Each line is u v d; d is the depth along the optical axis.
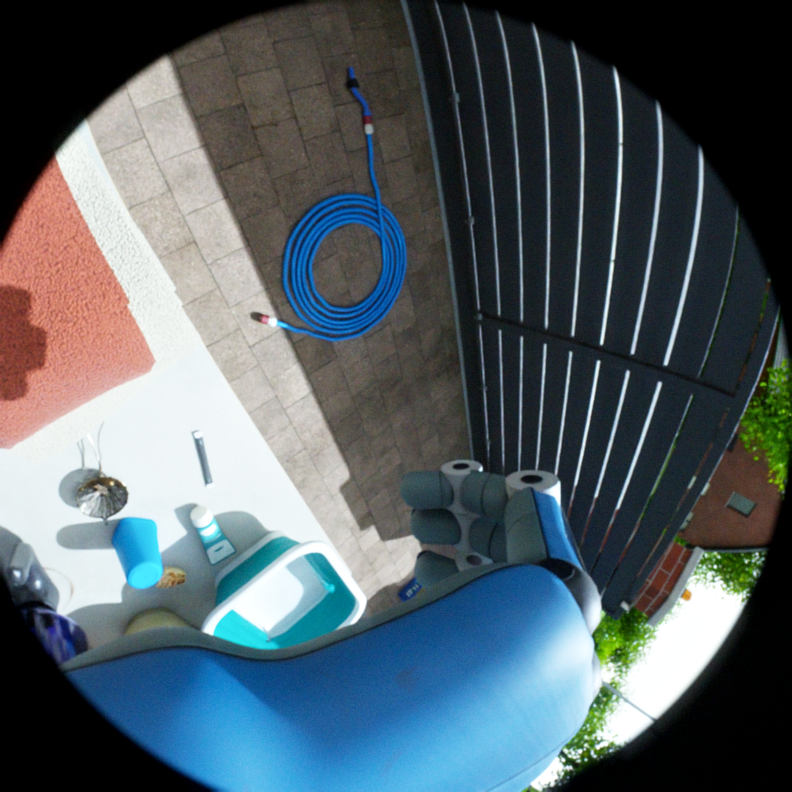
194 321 1.187
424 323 1.887
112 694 0.057
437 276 1.813
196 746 0.055
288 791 0.059
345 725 0.068
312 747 0.065
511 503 0.165
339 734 0.067
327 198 1.302
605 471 1.796
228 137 1.018
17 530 0.421
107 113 0.784
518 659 0.083
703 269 0.976
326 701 0.071
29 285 0.224
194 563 0.639
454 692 0.076
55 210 0.214
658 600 2.093
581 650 0.092
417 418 2.172
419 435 2.253
